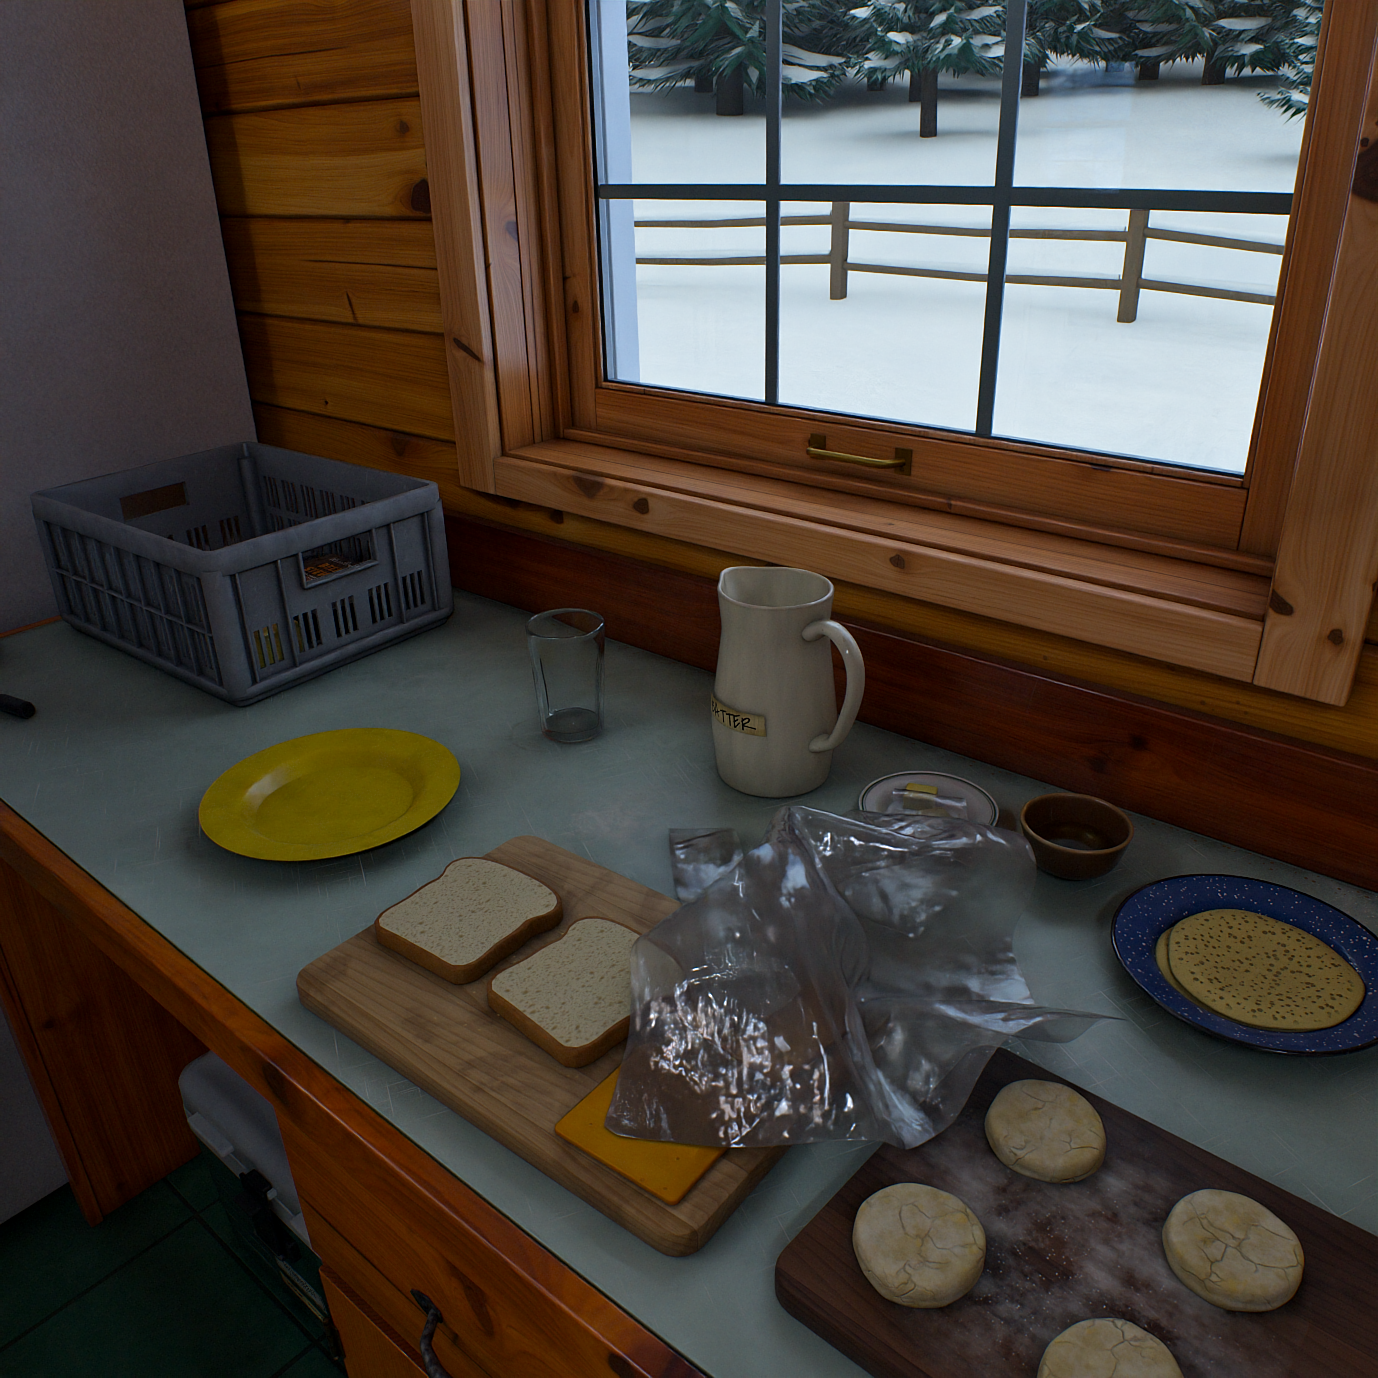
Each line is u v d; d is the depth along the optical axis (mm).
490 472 1326
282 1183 1319
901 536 1012
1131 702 905
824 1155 629
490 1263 586
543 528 1330
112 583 1241
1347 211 690
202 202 1445
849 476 1146
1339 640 783
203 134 1422
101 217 1355
